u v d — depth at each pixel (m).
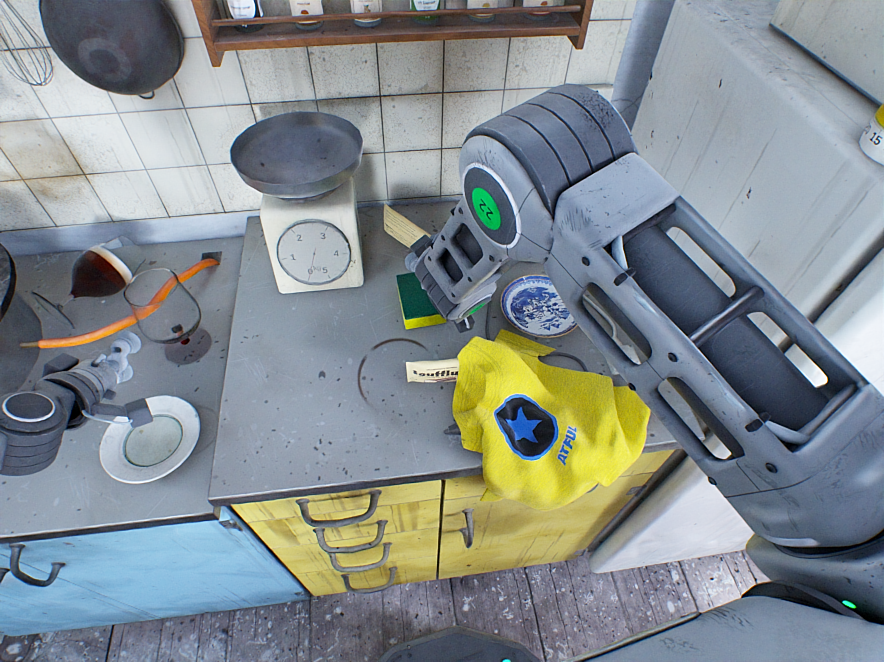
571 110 0.303
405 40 0.711
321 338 0.827
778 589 0.266
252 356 0.803
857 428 0.244
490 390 0.710
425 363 0.729
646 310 0.270
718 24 0.653
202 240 1.040
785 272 0.575
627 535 1.070
